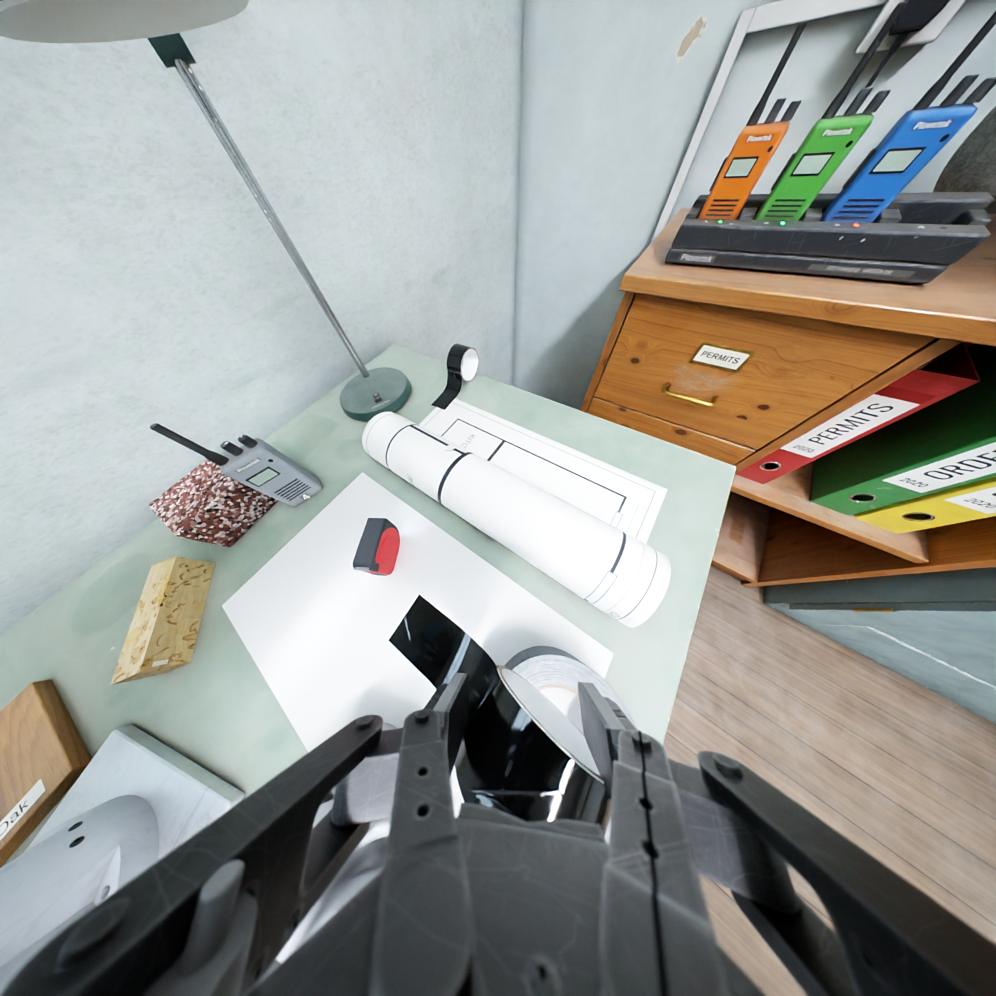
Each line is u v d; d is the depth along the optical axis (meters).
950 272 0.315
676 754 0.693
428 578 0.282
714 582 0.898
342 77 0.344
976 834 0.575
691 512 0.289
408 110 0.420
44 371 0.271
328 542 0.320
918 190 0.407
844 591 0.658
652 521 0.289
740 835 0.050
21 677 0.280
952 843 0.572
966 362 0.357
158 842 0.190
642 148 0.532
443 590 0.273
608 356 0.552
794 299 0.332
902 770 0.634
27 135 0.216
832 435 0.466
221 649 0.271
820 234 0.316
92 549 0.364
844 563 0.626
